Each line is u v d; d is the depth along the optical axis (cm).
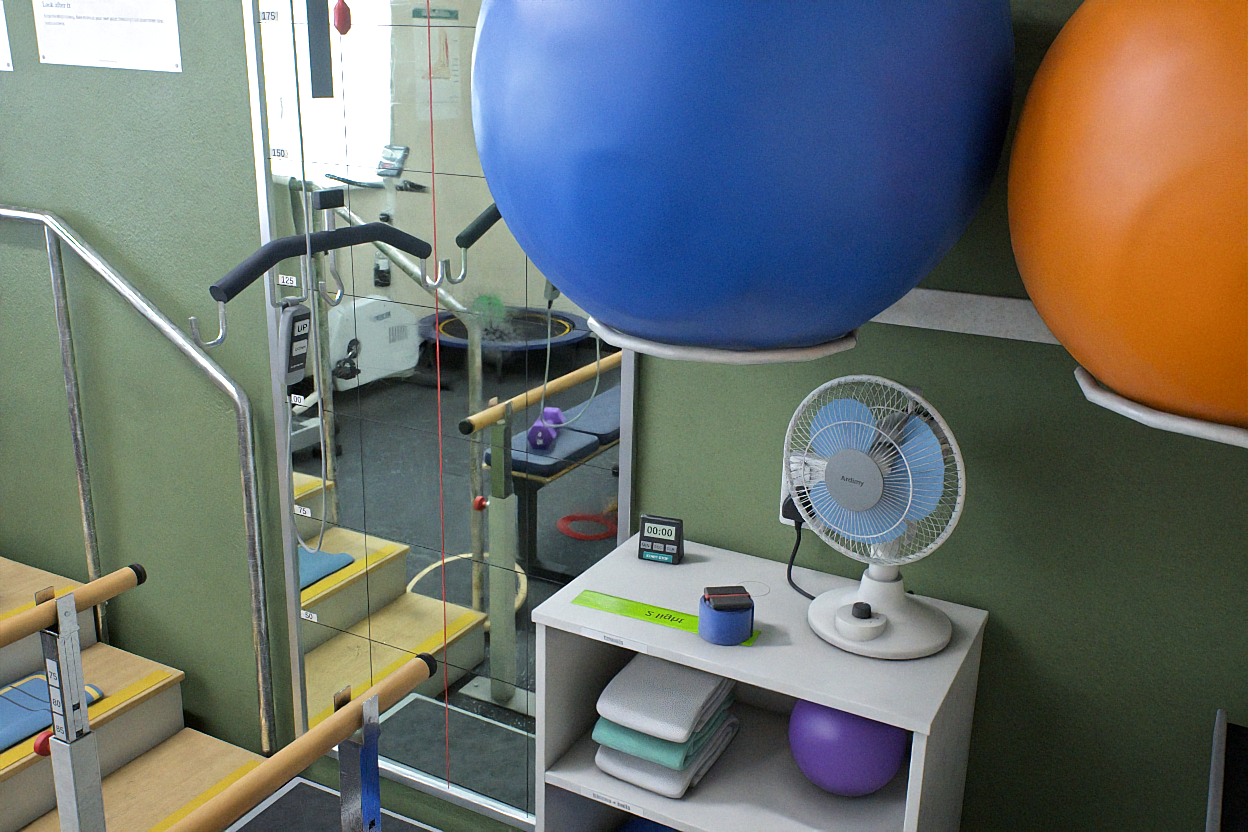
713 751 186.2
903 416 165.1
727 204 115.6
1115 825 180.3
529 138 122.6
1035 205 113.8
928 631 167.3
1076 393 166.5
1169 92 99.3
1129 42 103.8
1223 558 162.9
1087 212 106.5
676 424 199.3
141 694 262.8
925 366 175.9
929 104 115.6
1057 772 182.6
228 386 242.6
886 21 111.8
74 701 191.9
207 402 254.6
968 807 191.5
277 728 271.7
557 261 131.6
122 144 246.5
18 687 263.3
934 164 119.0
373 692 162.5
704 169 114.0
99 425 274.3
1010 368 170.0
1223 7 97.9
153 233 249.0
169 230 246.5
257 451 251.1
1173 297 102.4
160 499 270.7
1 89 260.0
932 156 118.3
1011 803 187.6
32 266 270.9
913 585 186.0
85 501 276.5
